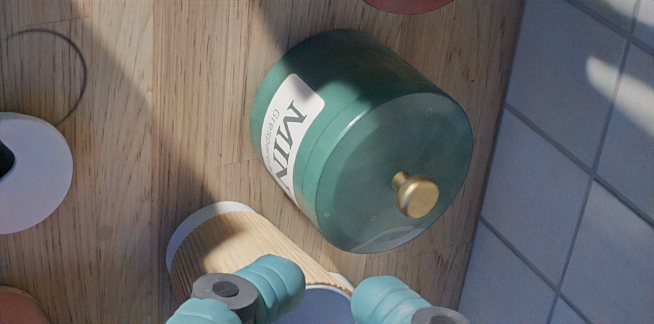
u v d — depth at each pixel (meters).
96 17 0.526
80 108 0.551
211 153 0.614
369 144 0.547
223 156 0.620
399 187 0.565
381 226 0.587
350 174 0.551
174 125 0.589
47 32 0.516
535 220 0.711
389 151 0.557
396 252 0.751
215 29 0.568
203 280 0.239
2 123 0.504
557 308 0.704
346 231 0.574
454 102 0.567
